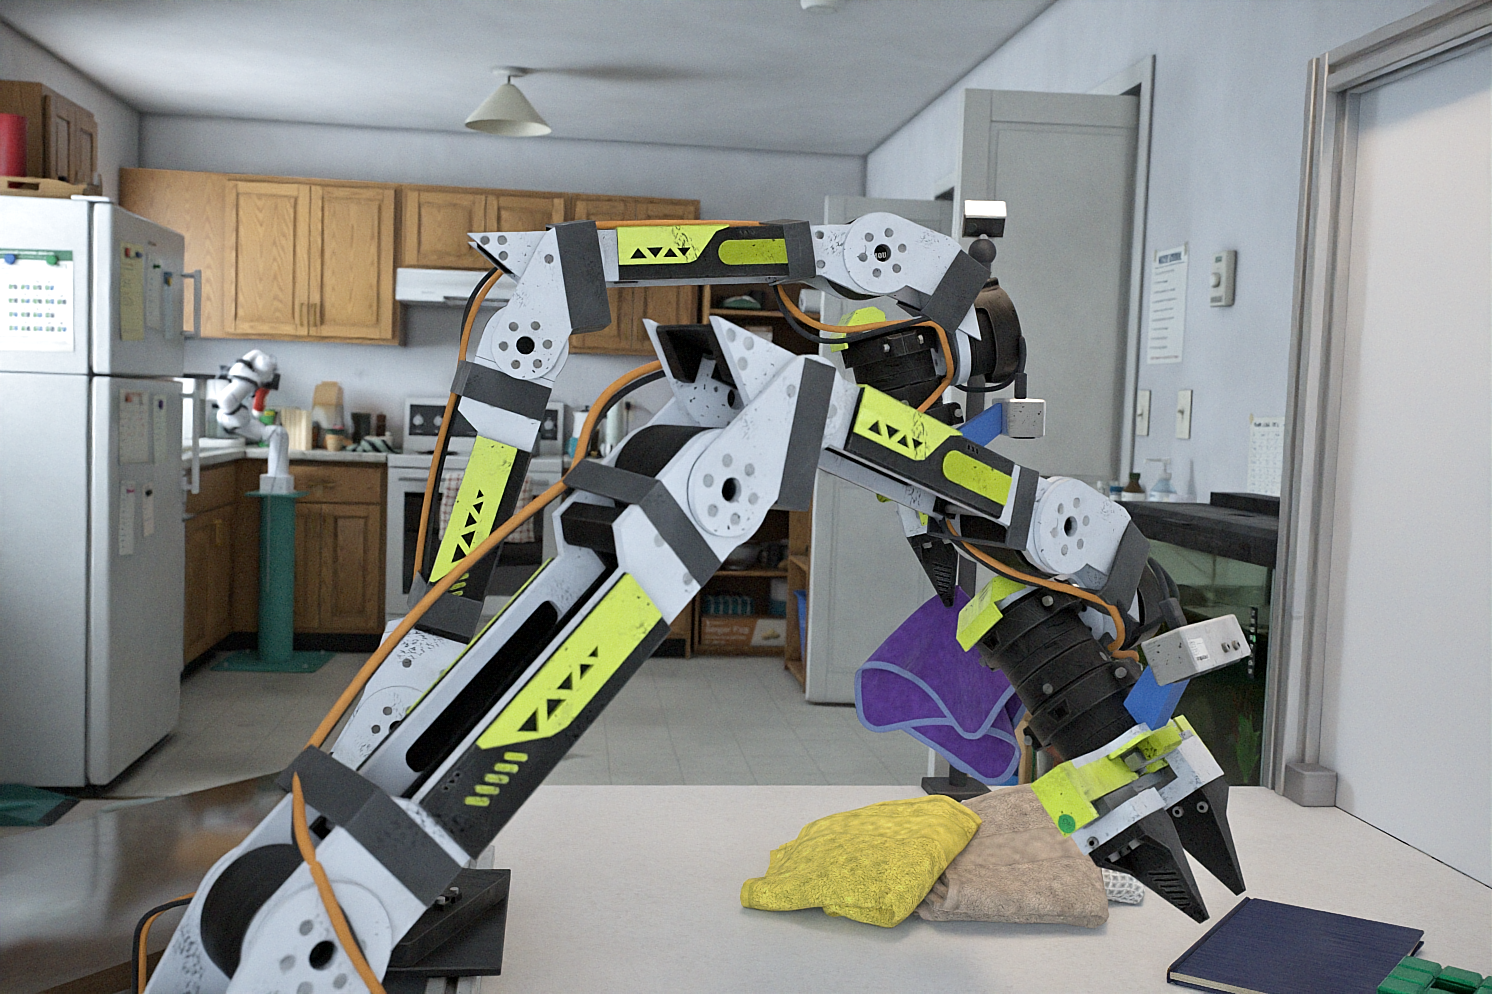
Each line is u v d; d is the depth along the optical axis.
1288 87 2.923
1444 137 1.324
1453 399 1.299
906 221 0.968
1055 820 0.753
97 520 4.033
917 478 0.740
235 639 6.427
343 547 6.374
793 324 0.990
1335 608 1.484
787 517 7.206
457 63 5.473
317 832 0.607
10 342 3.972
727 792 1.439
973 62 5.159
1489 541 1.244
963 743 1.037
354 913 0.562
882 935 1.064
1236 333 3.118
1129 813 0.756
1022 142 3.666
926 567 1.003
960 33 4.771
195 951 0.588
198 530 5.643
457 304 6.823
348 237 6.557
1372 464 1.424
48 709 4.051
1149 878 0.774
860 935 1.062
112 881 2.139
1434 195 1.336
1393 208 1.401
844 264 0.965
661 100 6.004
